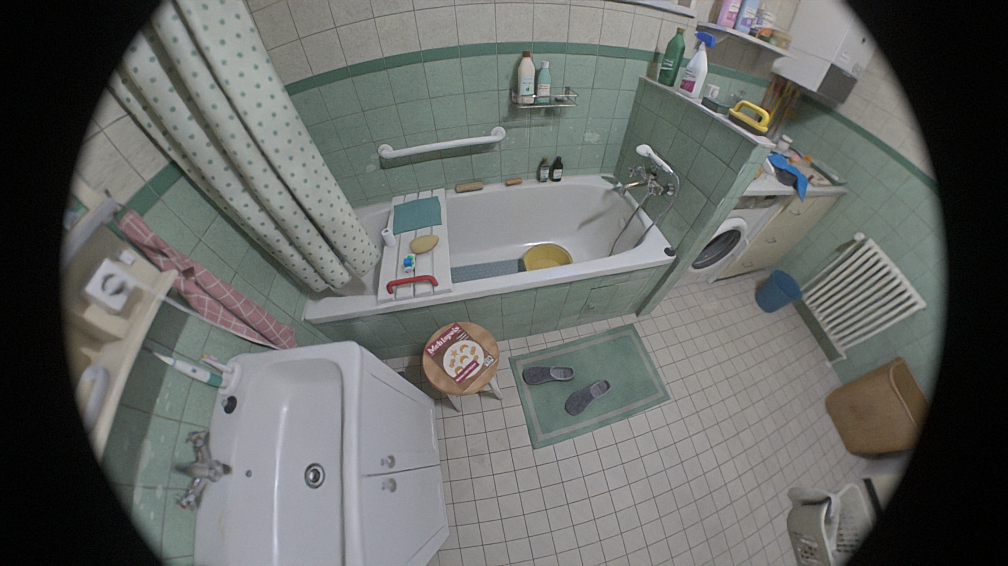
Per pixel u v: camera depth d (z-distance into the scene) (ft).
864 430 2.441
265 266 2.451
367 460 1.550
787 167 2.827
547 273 3.364
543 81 3.062
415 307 3.247
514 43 2.771
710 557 2.358
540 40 2.774
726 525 2.596
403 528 1.716
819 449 2.916
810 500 2.233
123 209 0.901
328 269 2.545
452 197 4.448
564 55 2.970
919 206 1.830
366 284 4.453
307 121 2.953
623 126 4.004
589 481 3.301
